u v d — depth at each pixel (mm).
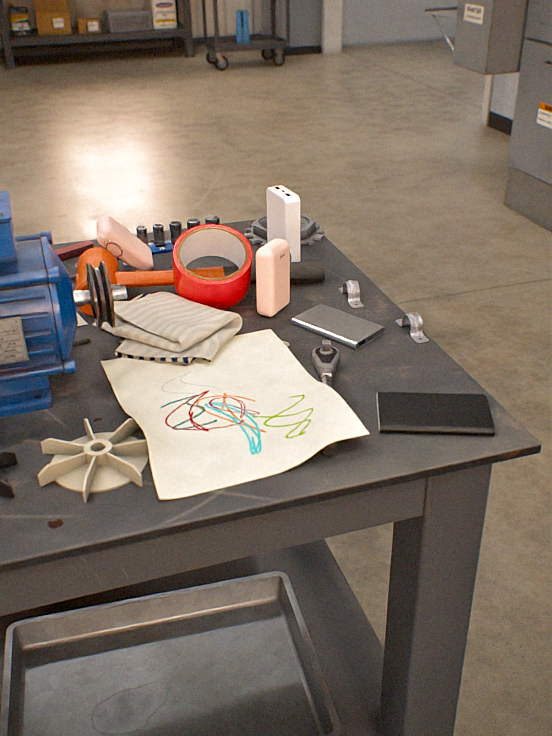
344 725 1147
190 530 710
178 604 1308
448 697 1009
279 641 1272
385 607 1739
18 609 731
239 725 1145
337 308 1066
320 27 7767
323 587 1375
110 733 1138
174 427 829
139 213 3959
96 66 7475
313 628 1298
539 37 3483
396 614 972
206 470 766
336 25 7735
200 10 8368
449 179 4352
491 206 3964
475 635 1671
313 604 1342
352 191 4204
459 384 895
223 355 959
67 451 785
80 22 7480
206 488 743
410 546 893
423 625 925
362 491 752
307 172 4507
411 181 4333
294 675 1216
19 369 857
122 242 1128
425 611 914
